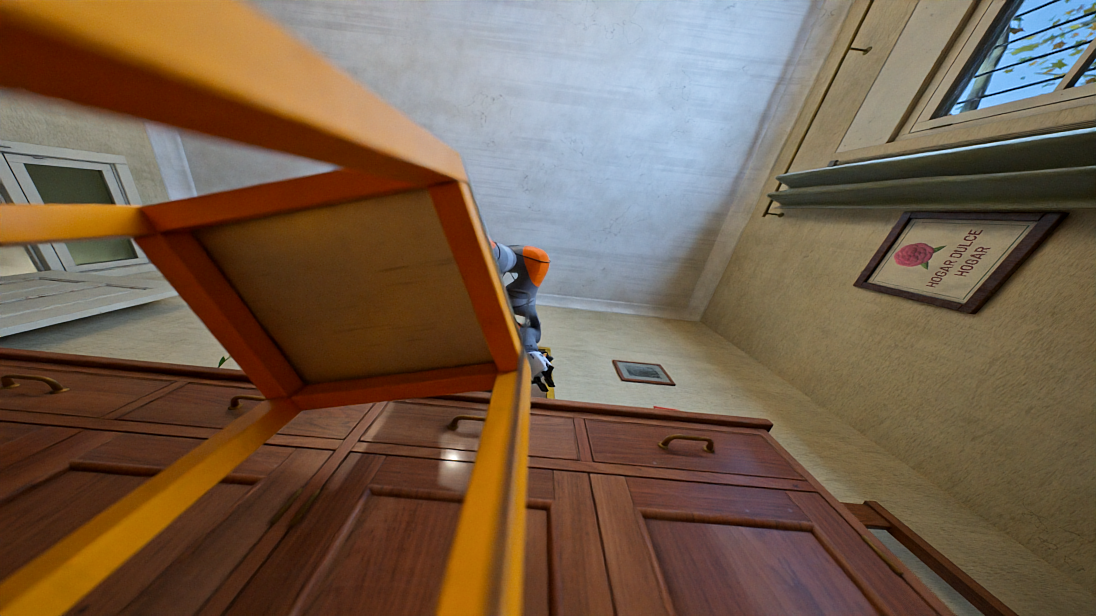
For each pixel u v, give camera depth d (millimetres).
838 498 972
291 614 304
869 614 362
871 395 1306
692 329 2419
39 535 352
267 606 309
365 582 341
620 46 1910
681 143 2138
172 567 330
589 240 2456
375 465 482
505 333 376
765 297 1972
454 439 552
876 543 443
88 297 1478
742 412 1379
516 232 2441
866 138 1521
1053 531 835
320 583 336
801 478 550
